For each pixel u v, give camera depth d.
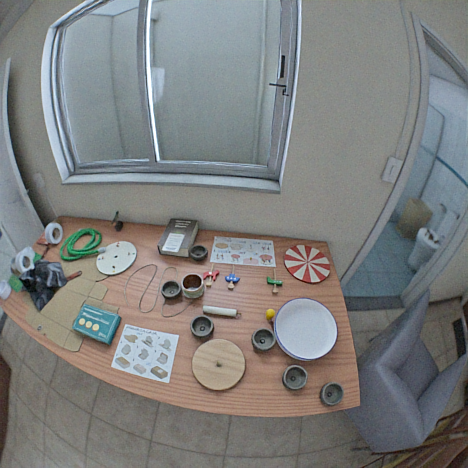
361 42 0.342
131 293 0.693
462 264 0.891
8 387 0.450
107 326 0.552
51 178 0.876
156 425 0.794
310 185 0.765
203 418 0.865
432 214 1.779
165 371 0.493
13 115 0.550
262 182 0.825
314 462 0.549
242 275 0.780
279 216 0.891
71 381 0.877
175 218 0.975
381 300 1.459
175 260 0.828
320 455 0.588
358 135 0.589
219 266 0.812
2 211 0.889
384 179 0.661
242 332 0.603
